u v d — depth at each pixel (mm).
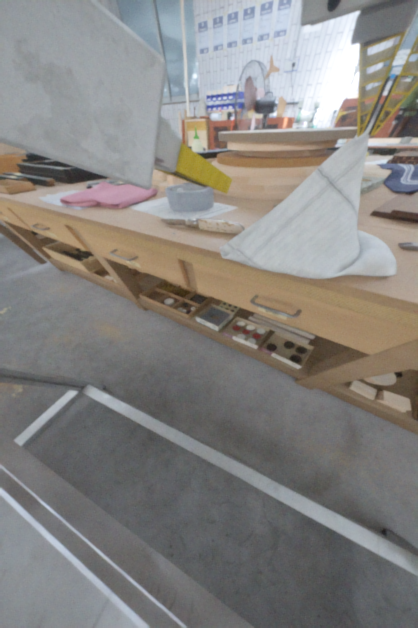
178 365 841
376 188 516
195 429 660
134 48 51
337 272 213
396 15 94
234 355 870
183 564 456
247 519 505
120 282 861
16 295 1241
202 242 301
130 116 61
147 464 594
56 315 1094
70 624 93
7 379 426
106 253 619
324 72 2300
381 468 572
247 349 739
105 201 439
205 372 813
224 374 804
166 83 3233
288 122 2672
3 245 1814
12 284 1334
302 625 396
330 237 201
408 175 565
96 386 685
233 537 484
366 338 323
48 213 489
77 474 581
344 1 89
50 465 599
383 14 95
